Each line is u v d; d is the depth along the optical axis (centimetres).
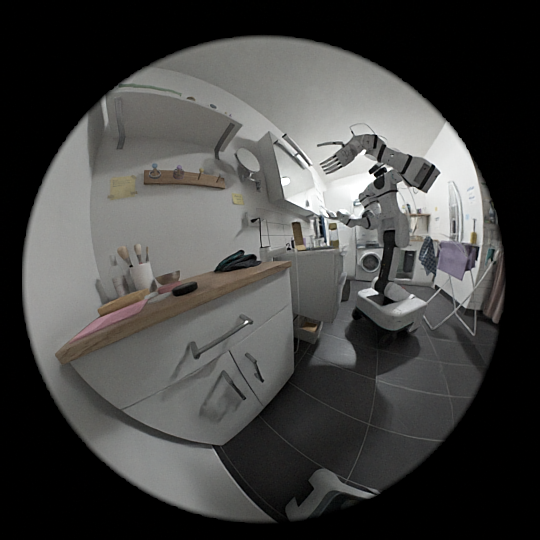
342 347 73.9
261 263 43.2
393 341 51.7
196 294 17.1
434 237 68.2
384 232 56.1
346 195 155.0
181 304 15.1
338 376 52.5
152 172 21.3
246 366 27.9
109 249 18.4
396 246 49.3
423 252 51.5
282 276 36.5
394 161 15.8
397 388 25.3
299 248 74.9
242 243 61.6
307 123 60.9
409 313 42.1
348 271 204.3
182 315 16.1
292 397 48.0
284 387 55.7
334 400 38.8
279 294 36.1
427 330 40.7
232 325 23.9
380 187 42.2
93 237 12.9
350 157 26.0
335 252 50.2
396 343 52.3
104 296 17.3
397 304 53.3
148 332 11.7
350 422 23.8
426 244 47.1
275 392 44.6
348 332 86.7
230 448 21.1
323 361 67.8
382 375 38.3
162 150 21.5
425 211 72.3
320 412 35.0
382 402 24.2
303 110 44.0
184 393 14.7
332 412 32.7
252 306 28.0
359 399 33.0
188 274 42.4
